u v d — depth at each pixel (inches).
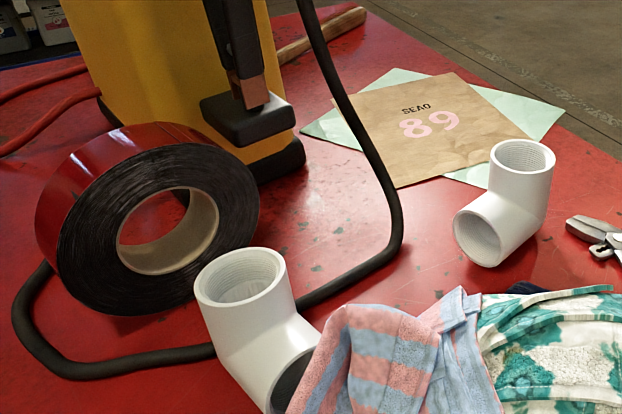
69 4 22.98
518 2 156.59
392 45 36.83
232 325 13.64
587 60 121.45
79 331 17.04
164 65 18.61
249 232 18.86
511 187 18.47
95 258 15.16
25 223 21.45
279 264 14.72
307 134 27.05
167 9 17.94
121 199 15.12
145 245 18.01
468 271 19.11
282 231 20.95
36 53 106.61
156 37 18.08
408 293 18.27
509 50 126.59
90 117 28.65
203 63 19.46
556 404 12.42
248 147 22.06
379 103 29.57
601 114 100.55
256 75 18.06
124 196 15.15
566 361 13.00
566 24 141.00
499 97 30.16
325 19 41.31
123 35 18.06
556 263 19.41
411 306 17.80
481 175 23.91
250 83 18.13
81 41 24.53
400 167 24.36
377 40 37.62
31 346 16.07
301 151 23.92
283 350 13.65
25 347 16.20
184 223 18.66
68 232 14.38
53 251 14.47
